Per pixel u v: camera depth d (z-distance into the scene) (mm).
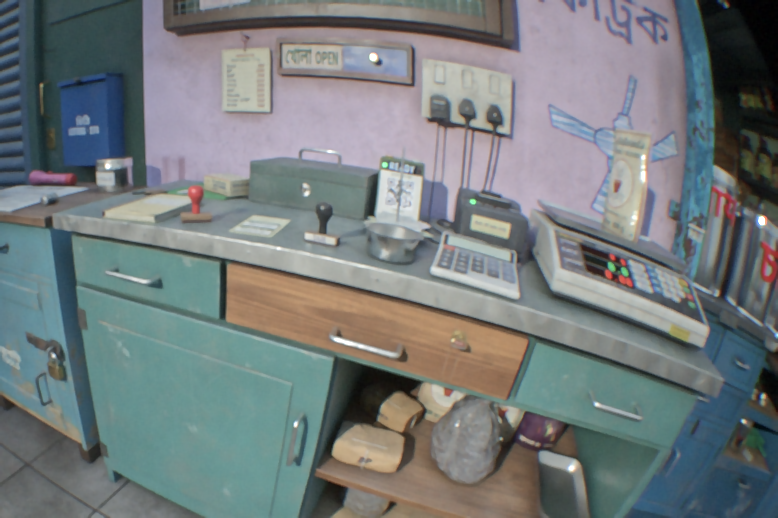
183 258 713
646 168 342
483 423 632
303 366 666
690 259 424
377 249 545
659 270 355
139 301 825
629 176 383
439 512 636
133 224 722
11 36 1524
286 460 764
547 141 628
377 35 752
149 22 1039
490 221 559
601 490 495
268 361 700
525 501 599
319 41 815
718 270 409
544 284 492
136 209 759
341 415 859
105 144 1373
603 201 587
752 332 309
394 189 747
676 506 575
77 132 1418
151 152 1235
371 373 1038
